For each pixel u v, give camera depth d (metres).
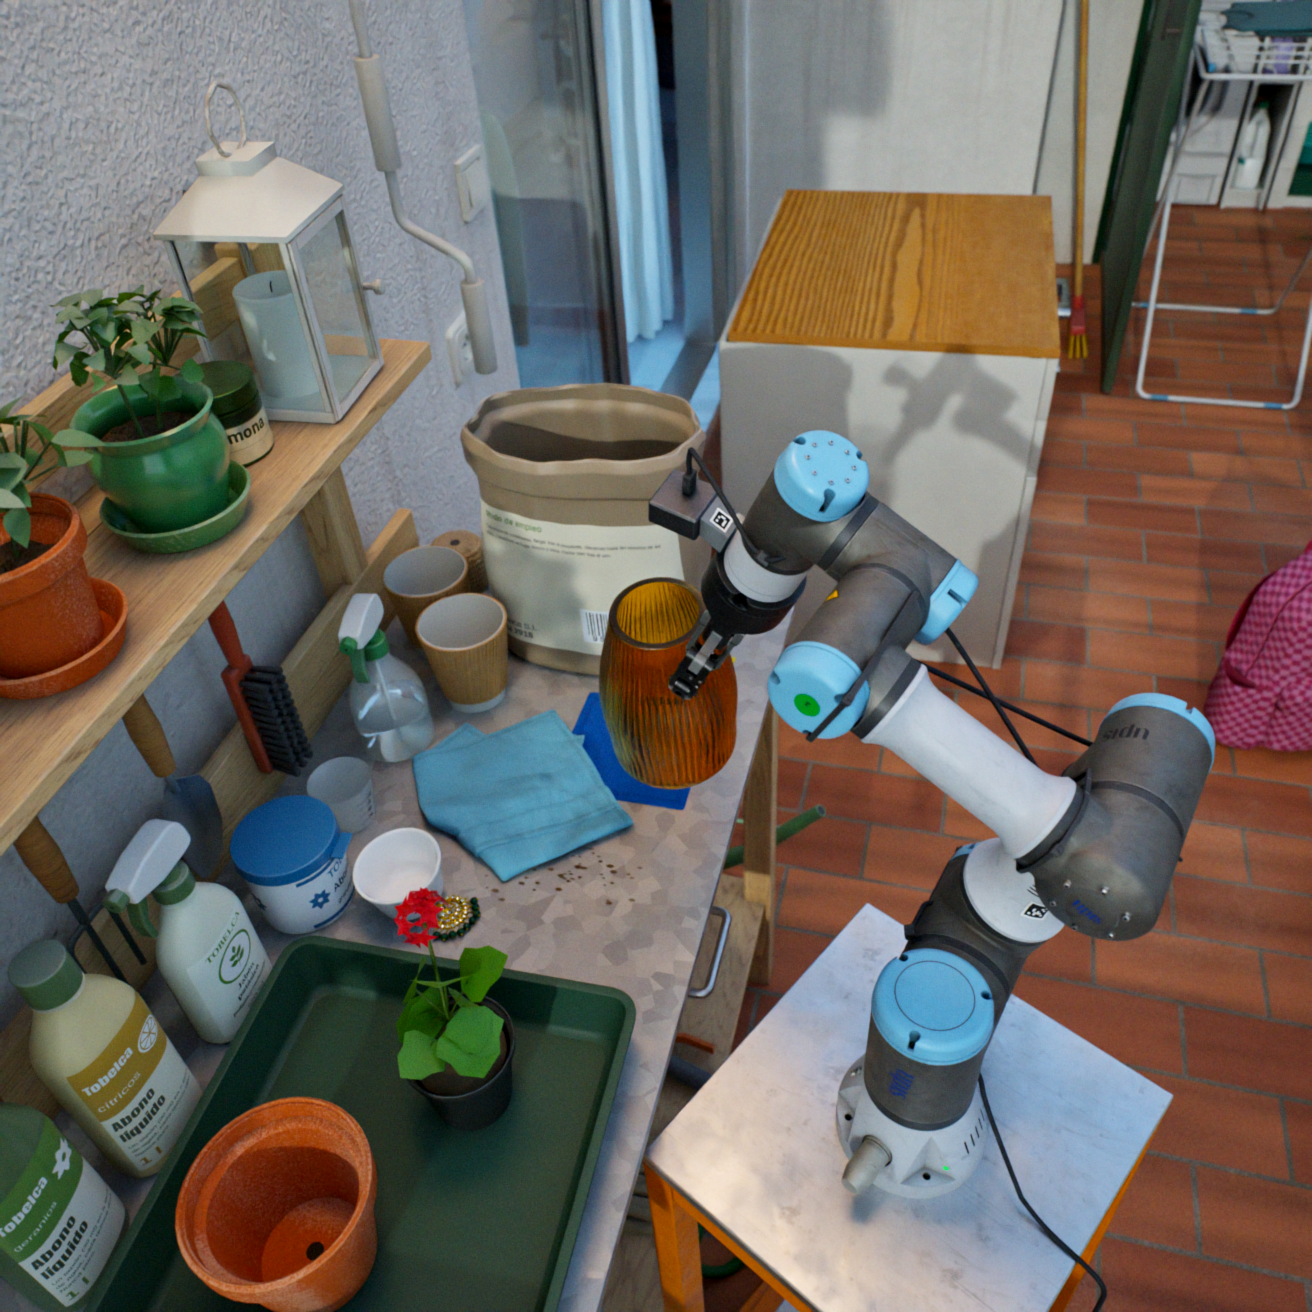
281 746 1.168
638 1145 0.930
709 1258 1.662
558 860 1.155
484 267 1.744
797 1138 0.986
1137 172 3.369
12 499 0.680
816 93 3.289
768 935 1.893
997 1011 0.882
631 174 3.528
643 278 3.697
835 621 0.717
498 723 1.309
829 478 0.760
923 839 2.217
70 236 0.947
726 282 3.673
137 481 0.848
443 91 1.542
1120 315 3.274
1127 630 2.641
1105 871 0.678
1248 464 3.125
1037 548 2.894
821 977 1.103
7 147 0.875
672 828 1.178
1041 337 2.081
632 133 3.425
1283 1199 1.680
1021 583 2.792
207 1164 0.820
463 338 1.680
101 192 0.974
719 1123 1.000
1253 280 3.977
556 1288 0.801
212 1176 0.825
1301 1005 1.911
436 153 1.546
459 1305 0.843
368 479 1.484
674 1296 1.168
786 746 2.424
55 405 0.898
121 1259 0.832
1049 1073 1.017
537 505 1.209
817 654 0.694
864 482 0.767
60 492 0.974
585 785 1.224
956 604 0.765
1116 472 3.131
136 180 1.012
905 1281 0.896
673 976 1.047
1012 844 0.710
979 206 2.569
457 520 1.771
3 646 0.753
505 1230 0.882
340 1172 0.874
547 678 1.362
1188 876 2.118
